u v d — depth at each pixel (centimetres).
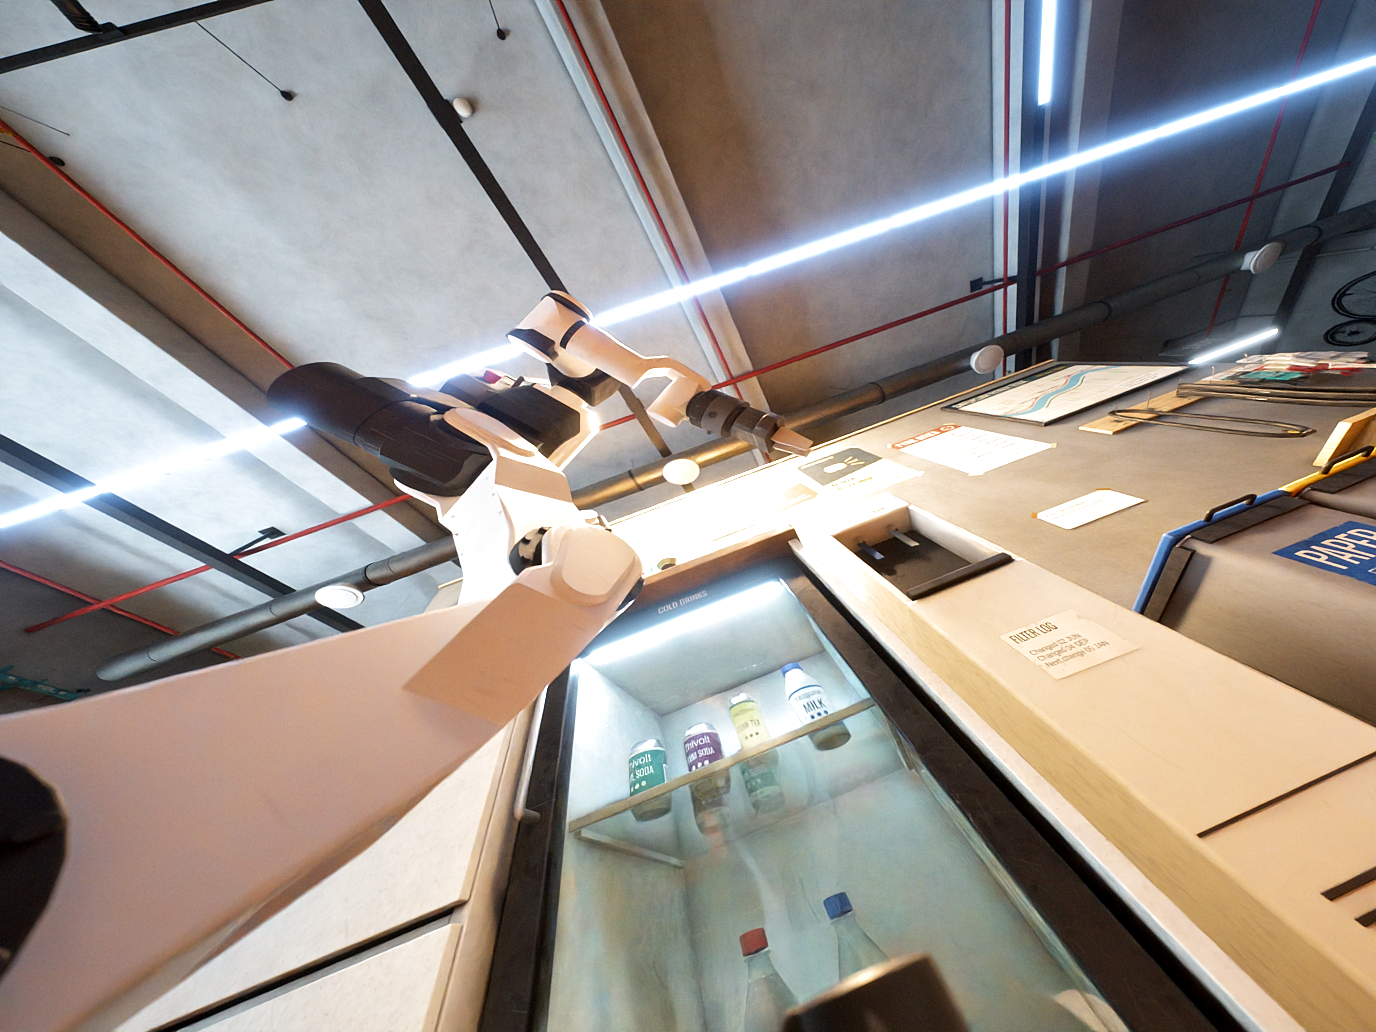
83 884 10.4
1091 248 356.4
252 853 12.3
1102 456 150.2
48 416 263.4
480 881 42.9
